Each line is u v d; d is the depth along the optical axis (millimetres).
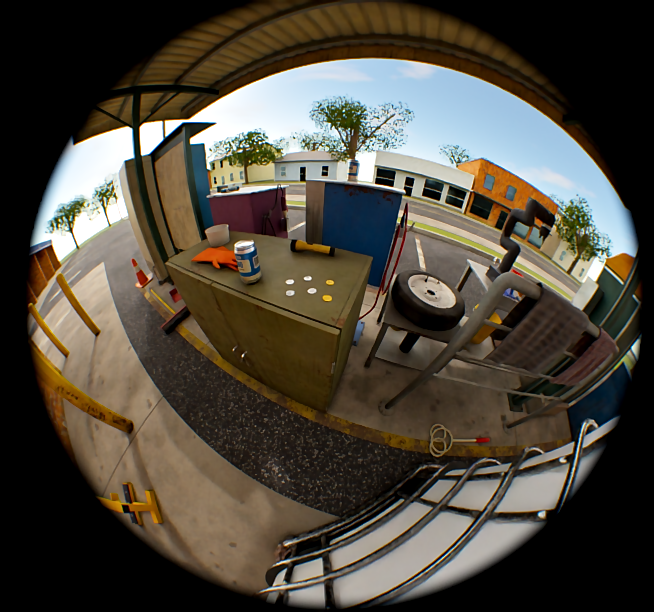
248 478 560
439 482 382
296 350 485
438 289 989
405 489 497
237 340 670
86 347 666
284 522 393
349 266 589
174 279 613
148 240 1335
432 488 371
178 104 868
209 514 307
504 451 570
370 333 1454
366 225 746
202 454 587
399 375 1155
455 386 1061
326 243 881
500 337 413
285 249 664
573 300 521
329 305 431
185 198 1033
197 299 600
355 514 413
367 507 441
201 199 1102
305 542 275
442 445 734
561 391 498
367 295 1854
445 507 214
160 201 1165
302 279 509
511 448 564
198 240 1305
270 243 707
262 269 539
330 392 673
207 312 632
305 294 456
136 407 611
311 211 944
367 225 744
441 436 783
